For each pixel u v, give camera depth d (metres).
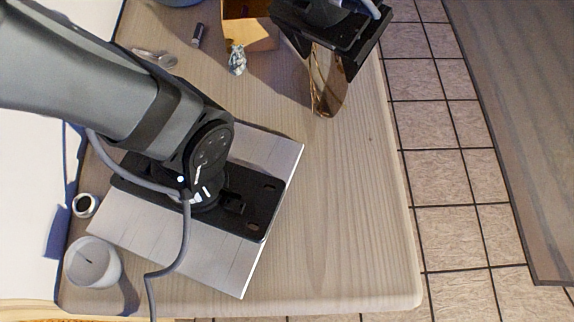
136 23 0.521
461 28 1.421
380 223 0.381
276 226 0.381
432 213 1.078
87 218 0.387
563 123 1.212
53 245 0.363
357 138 0.428
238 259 0.358
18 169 0.314
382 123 0.437
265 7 0.527
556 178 1.117
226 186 0.378
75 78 0.151
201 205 0.364
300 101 0.454
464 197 1.099
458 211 1.080
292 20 0.354
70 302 0.349
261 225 0.363
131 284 0.356
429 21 1.444
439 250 1.028
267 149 0.414
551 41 1.389
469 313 0.946
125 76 0.179
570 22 1.429
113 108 0.181
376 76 0.471
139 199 0.388
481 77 1.305
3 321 0.363
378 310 0.355
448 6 1.481
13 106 0.136
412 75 1.315
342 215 0.386
